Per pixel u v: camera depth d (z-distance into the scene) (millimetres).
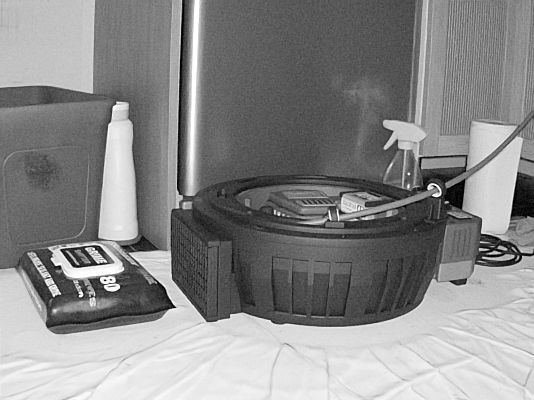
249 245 1073
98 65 1793
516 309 1190
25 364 913
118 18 1611
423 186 1418
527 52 1717
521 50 1734
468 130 1748
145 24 1439
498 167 1639
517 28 1735
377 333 1093
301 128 1506
